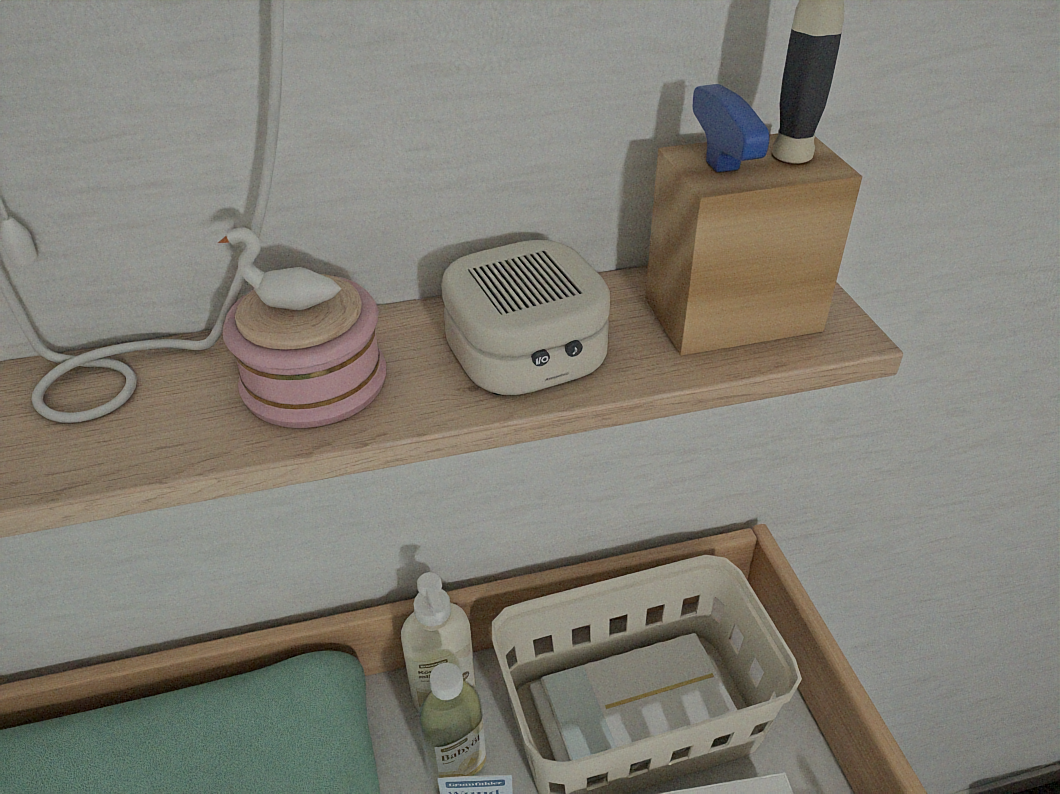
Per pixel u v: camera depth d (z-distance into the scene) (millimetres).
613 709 865
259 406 574
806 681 890
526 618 861
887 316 831
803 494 974
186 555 801
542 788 799
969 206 770
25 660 835
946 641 1285
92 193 576
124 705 814
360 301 574
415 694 876
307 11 539
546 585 906
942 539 1105
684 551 934
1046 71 701
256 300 574
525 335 561
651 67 617
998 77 693
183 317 649
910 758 1533
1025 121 727
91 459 554
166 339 634
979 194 764
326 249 643
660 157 602
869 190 732
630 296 686
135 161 570
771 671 837
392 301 685
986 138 728
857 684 813
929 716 1440
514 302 597
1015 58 686
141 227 599
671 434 860
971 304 849
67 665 854
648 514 929
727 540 945
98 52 525
